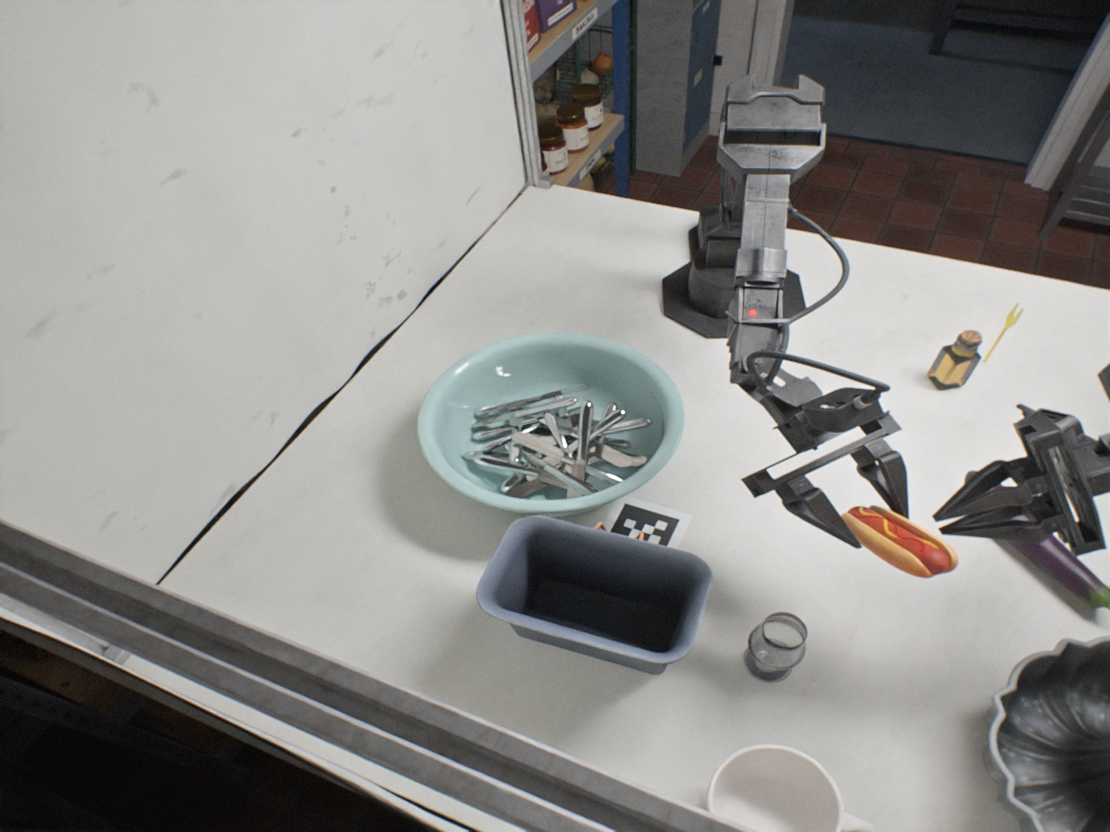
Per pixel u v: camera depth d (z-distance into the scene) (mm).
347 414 1129
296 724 198
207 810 1600
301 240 981
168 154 770
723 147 824
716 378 1133
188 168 795
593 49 2596
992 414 1064
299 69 872
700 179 2880
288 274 976
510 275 1304
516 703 853
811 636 882
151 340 832
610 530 981
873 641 875
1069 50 3320
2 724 1623
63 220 695
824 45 3451
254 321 964
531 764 188
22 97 624
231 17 772
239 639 213
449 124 1172
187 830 1577
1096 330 1150
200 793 1622
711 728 825
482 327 1229
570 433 968
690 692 850
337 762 825
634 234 1353
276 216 925
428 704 199
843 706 832
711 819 179
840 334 1174
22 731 1660
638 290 1263
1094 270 2458
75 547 839
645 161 2896
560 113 2002
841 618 893
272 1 804
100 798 1625
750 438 1061
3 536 238
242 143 842
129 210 751
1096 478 657
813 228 816
